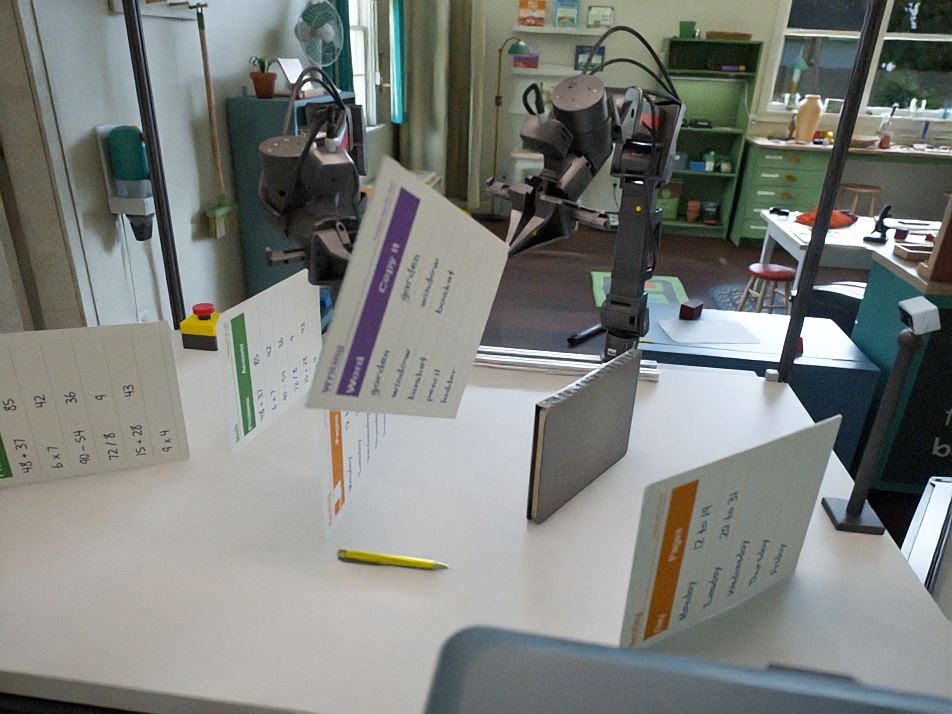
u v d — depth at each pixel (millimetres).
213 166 2770
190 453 982
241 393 977
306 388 1166
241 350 960
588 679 323
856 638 714
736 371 1331
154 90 2336
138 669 642
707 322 2379
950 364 2017
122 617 699
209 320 1309
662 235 5683
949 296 1943
